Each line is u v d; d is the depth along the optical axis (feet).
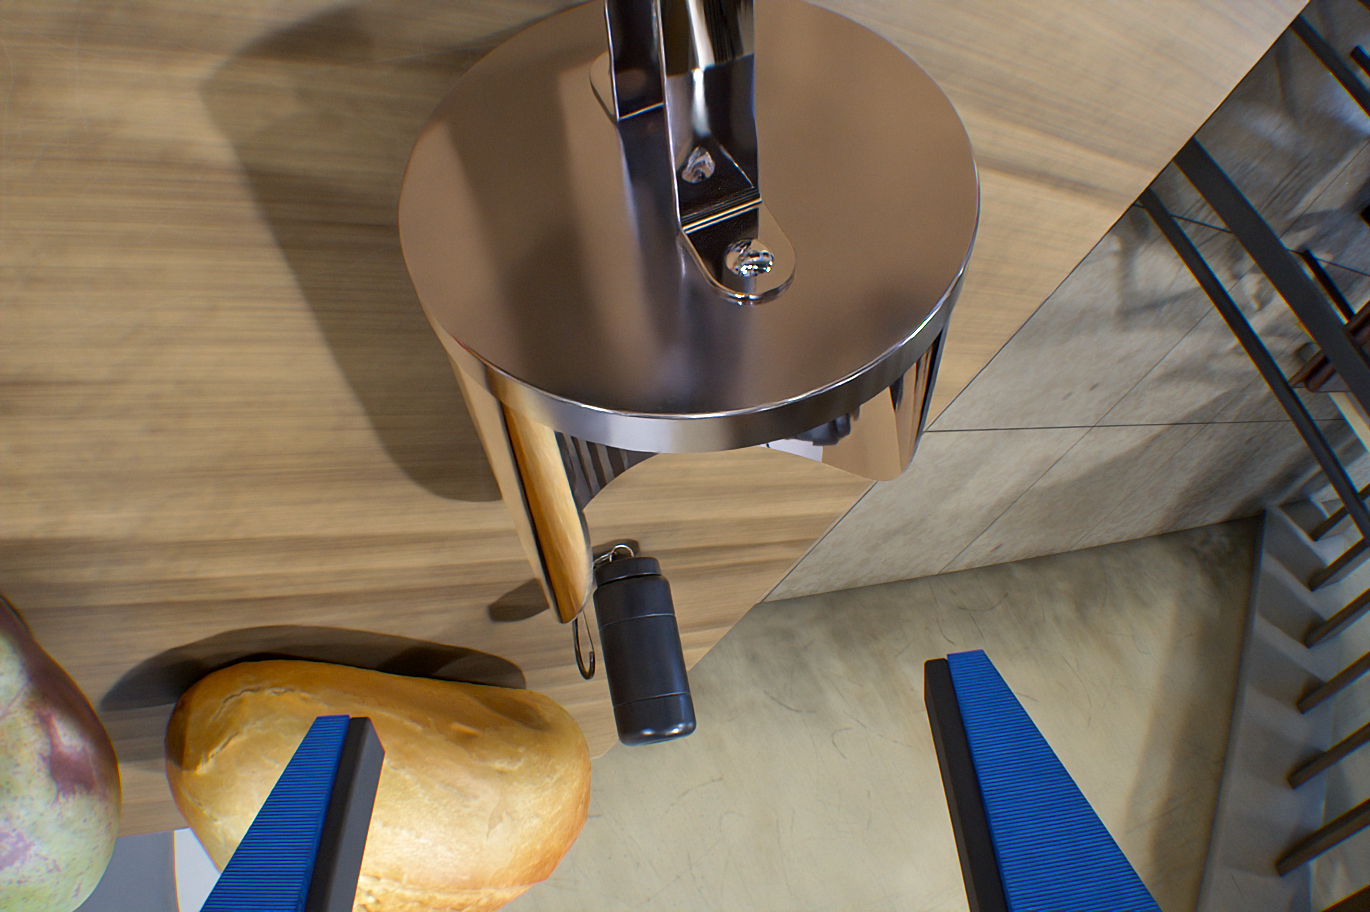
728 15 0.417
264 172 0.592
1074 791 0.270
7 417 0.642
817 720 7.996
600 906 6.292
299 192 0.615
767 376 0.473
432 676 1.216
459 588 1.078
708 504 1.148
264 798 0.913
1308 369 4.868
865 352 0.476
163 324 0.647
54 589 0.805
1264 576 12.498
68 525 0.753
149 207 0.573
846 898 7.135
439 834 0.964
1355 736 9.634
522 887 1.084
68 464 0.703
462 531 0.995
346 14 0.533
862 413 0.851
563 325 0.489
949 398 1.180
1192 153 4.896
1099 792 8.962
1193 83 0.882
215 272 0.634
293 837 0.290
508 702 1.157
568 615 0.758
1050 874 0.250
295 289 0.676
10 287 0.566
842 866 7.287
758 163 0.496
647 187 0.524
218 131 0.555
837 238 0.505
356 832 0.303
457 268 0.507
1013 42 0.756
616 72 0.507
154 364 0.670
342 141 0.600
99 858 0.750
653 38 0.501
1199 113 0.924
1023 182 0.907
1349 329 4.680
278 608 0.970
